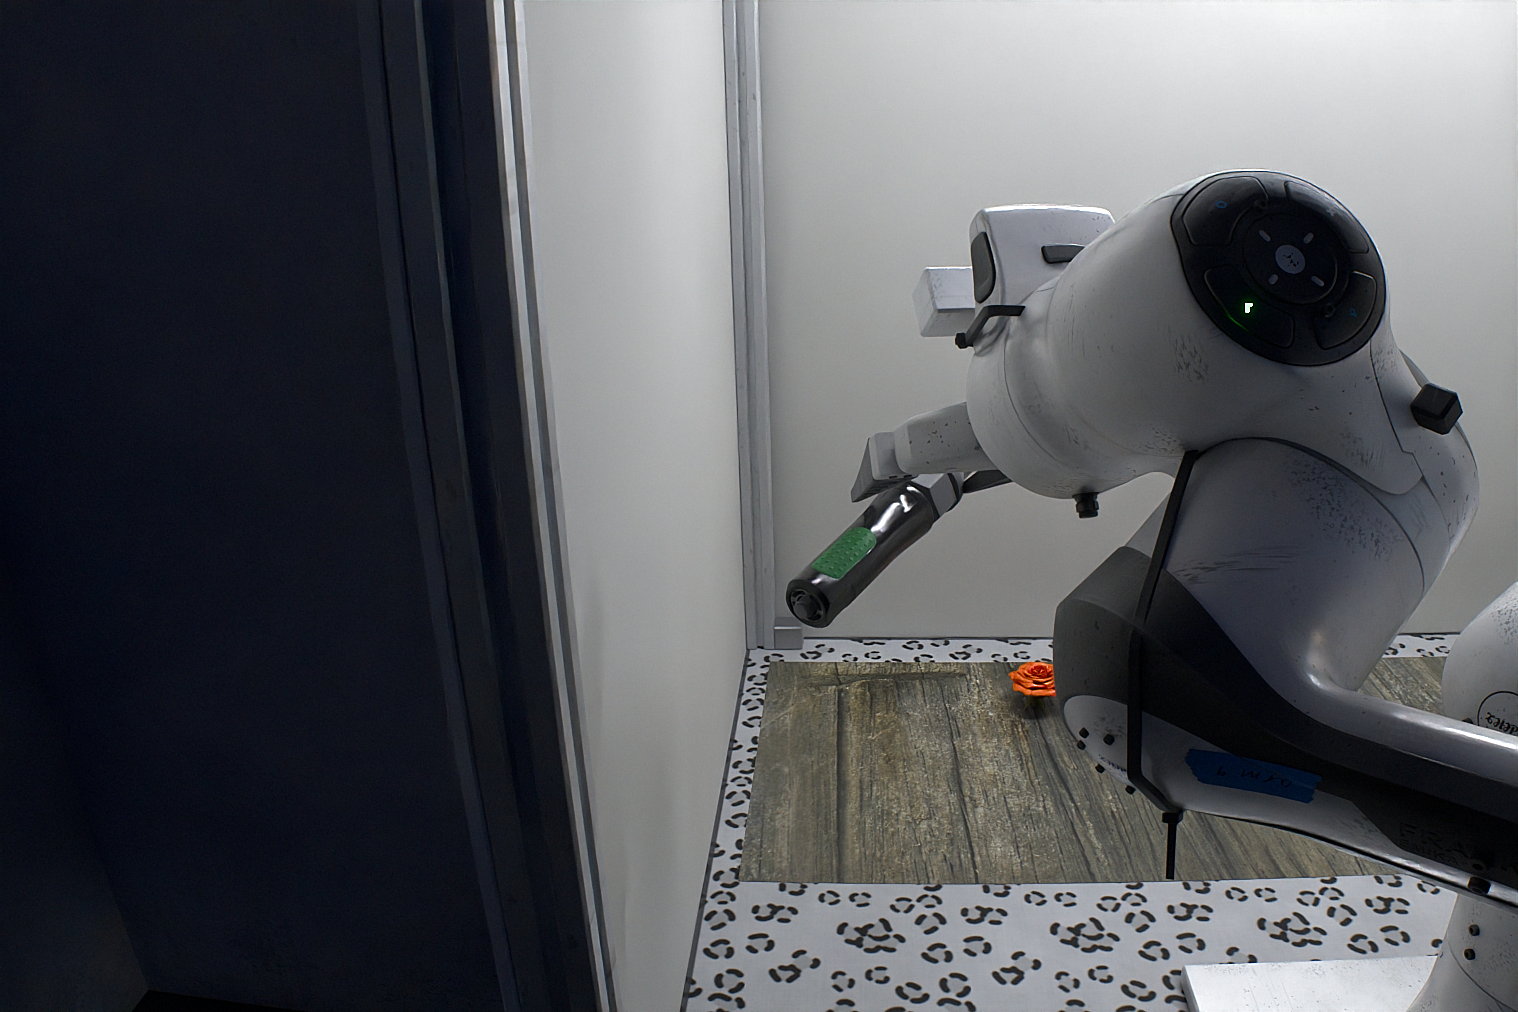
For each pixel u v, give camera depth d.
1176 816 0.386
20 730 1.568
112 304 1.375
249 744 1.611
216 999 1.836
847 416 1.171
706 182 0.907
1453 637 1.205
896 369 1.150
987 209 0.493
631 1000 0.594
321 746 1.596
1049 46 1.024
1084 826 0.936
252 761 1.622
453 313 0.303
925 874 0.889
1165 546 0.371
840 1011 0.756
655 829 0.677
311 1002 1.805
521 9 0.294
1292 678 0.334
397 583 1.481
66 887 1.654
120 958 1.777
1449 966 0.569
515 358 0.303
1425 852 0.308
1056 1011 0.746
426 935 1.713
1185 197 0.350
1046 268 0.480
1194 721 0.343
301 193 1.300
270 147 1.282
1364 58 1.004
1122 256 0.363
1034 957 0.797
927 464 0.555
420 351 0.304
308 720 1.581
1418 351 1.103
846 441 1.181
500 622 0.341
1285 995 0.725
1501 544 1.172
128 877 1.748
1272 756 0.329
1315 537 0.357
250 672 1.562
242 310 1.361
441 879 1.665
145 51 1.252
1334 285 0.340
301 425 1.411
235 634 1.540
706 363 0.915
